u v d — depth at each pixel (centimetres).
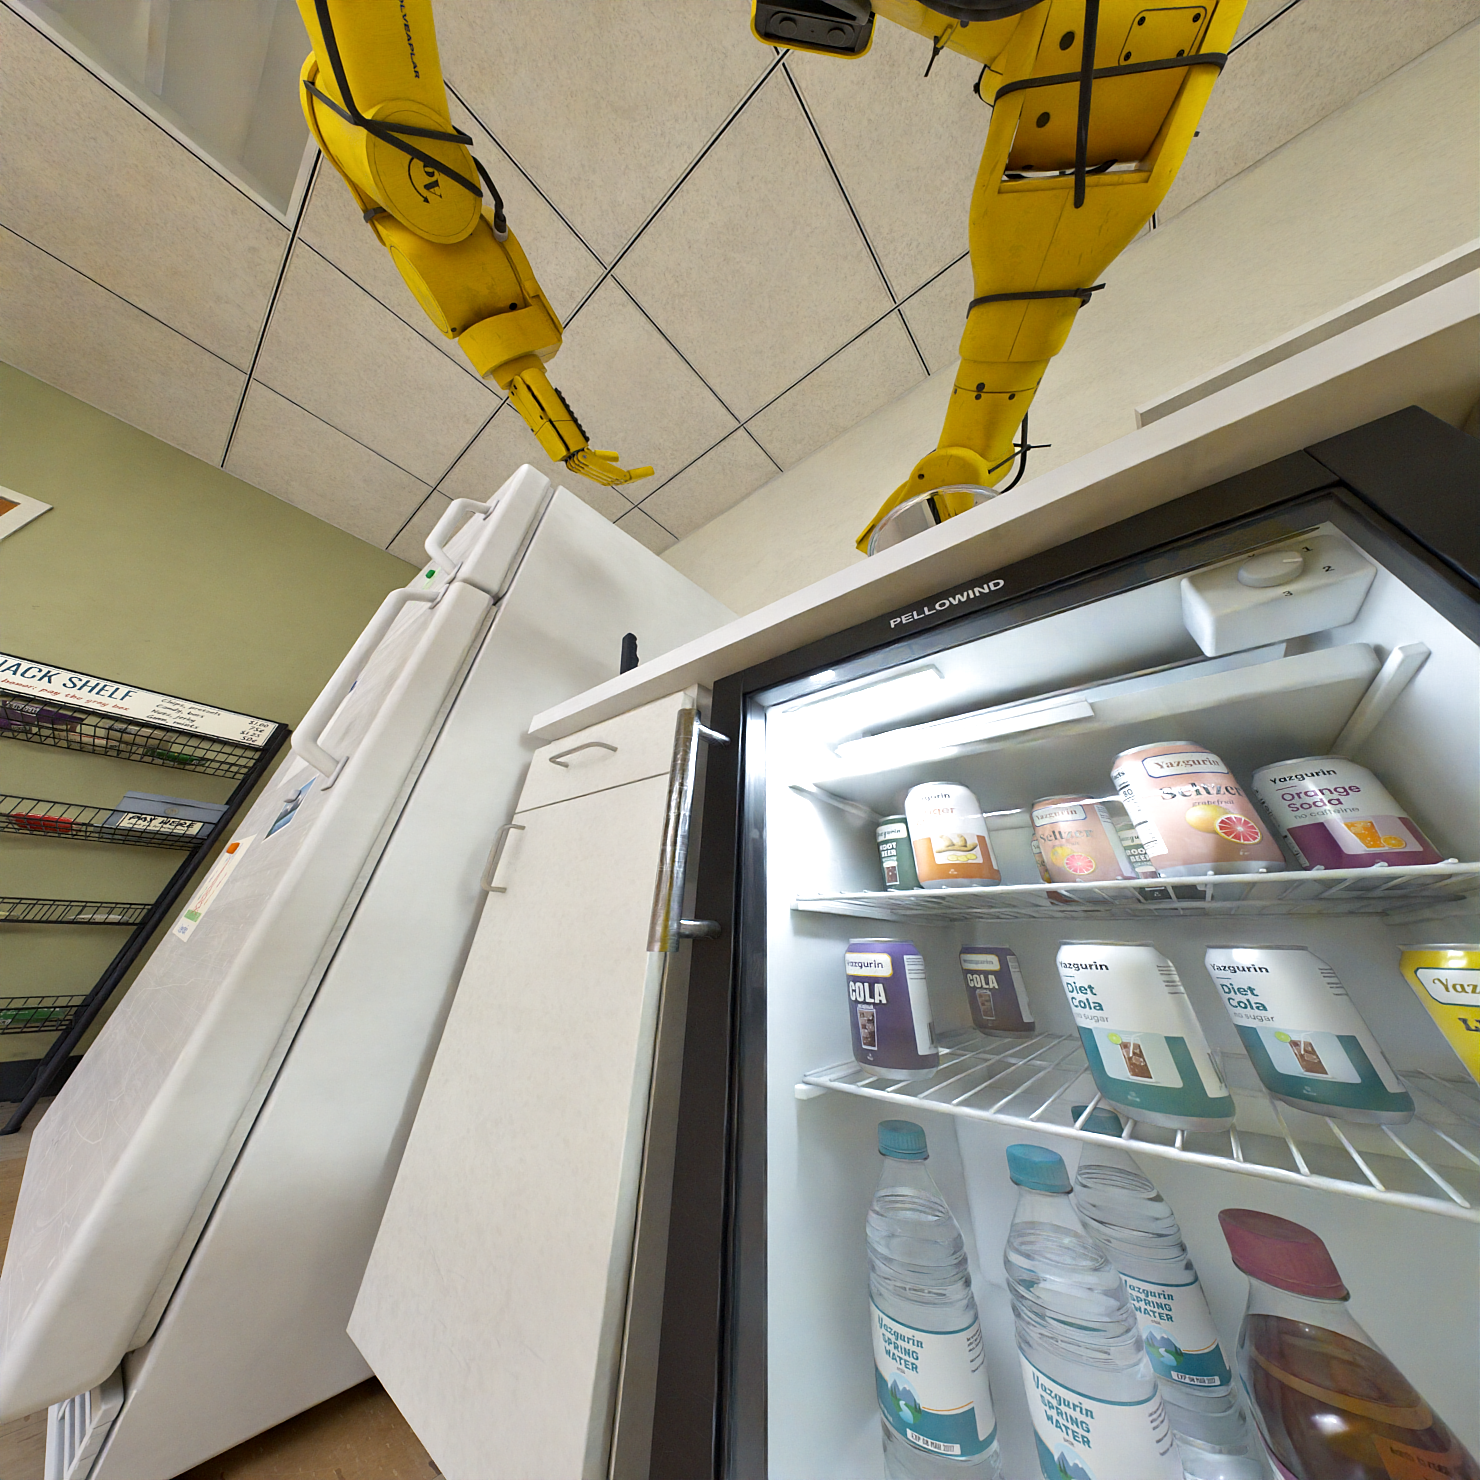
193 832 139.4
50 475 167.7
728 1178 28.9
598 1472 26.0
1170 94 30.8
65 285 148.4
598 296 148.5
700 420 182.9
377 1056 52.2
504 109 115.5
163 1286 38.6
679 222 132.9
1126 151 33.9
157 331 159.3
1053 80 30.5
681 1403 24.8
